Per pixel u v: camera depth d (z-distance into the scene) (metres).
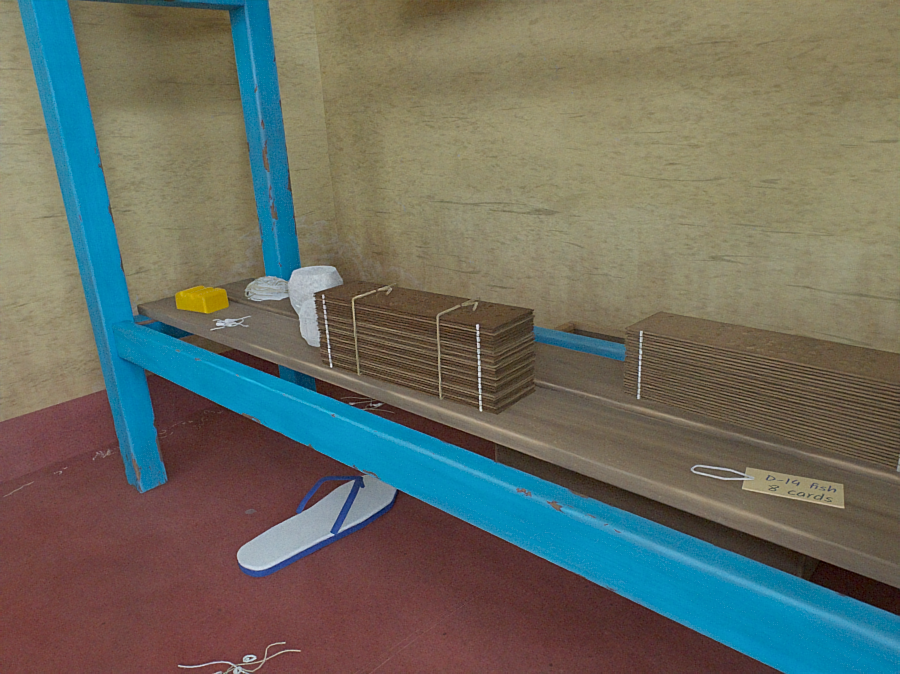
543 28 1.014
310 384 1.231
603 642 0.701
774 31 0.809
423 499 0.564
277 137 1.091
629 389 0.612
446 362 0.617
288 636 0.732
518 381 0.614
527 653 0.692
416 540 0.884
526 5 1.023
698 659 0.673
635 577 0.433
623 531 0.431
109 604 0.797
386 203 1.352
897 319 0.802
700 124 0.896
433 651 0.701
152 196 1.180
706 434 0.537
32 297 1.071
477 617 0.745
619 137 0.978
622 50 0.941
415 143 1.255
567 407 0.598
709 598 0.399
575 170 1.042
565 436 0.546
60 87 0.854
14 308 1.056
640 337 0.589
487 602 0.766
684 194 0.936
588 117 1.003
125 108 1.122
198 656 0.712
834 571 0.785
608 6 0.938
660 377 0.588
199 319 0.928
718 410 0.557
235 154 1.279
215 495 1.017
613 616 0.735
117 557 0.883
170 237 1.217
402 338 0.641
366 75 1.294
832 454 0.497
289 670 0.687
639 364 0.597
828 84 0.786
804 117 0.811
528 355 0.618
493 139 1.132
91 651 0.727
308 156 1.398
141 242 1.181
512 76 1.074
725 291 0.933
